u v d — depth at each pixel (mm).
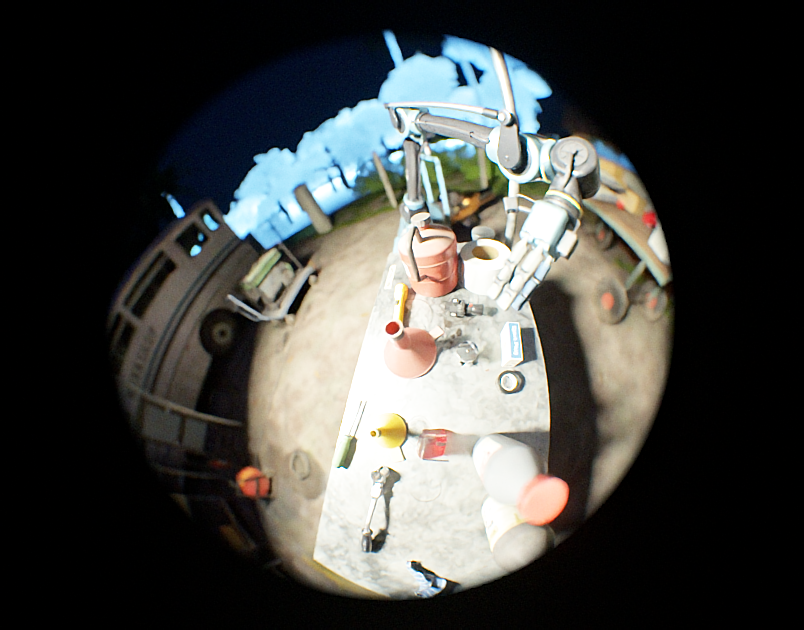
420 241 364
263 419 1278
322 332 1691
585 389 522
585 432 382
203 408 1898
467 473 211
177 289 1317
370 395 390
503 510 96
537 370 269
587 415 431
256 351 2050
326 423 1079
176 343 1281
